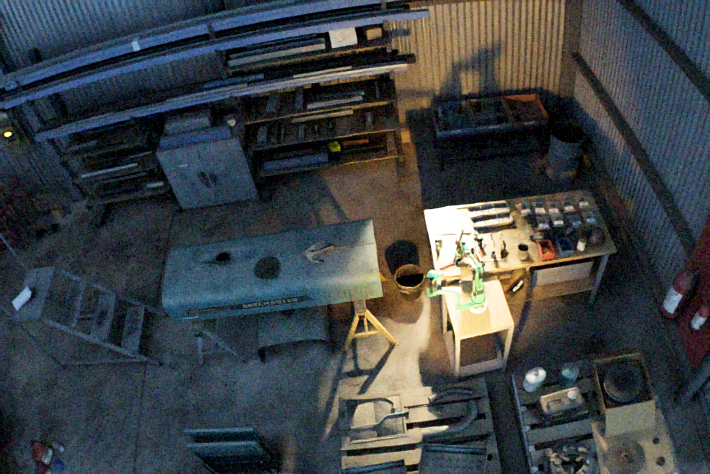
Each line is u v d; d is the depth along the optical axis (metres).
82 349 5.197
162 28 4.708
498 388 4.421
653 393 3.707
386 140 6.011
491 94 6.174
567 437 3.749
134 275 5.799
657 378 4.189
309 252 4.325
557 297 4.928
